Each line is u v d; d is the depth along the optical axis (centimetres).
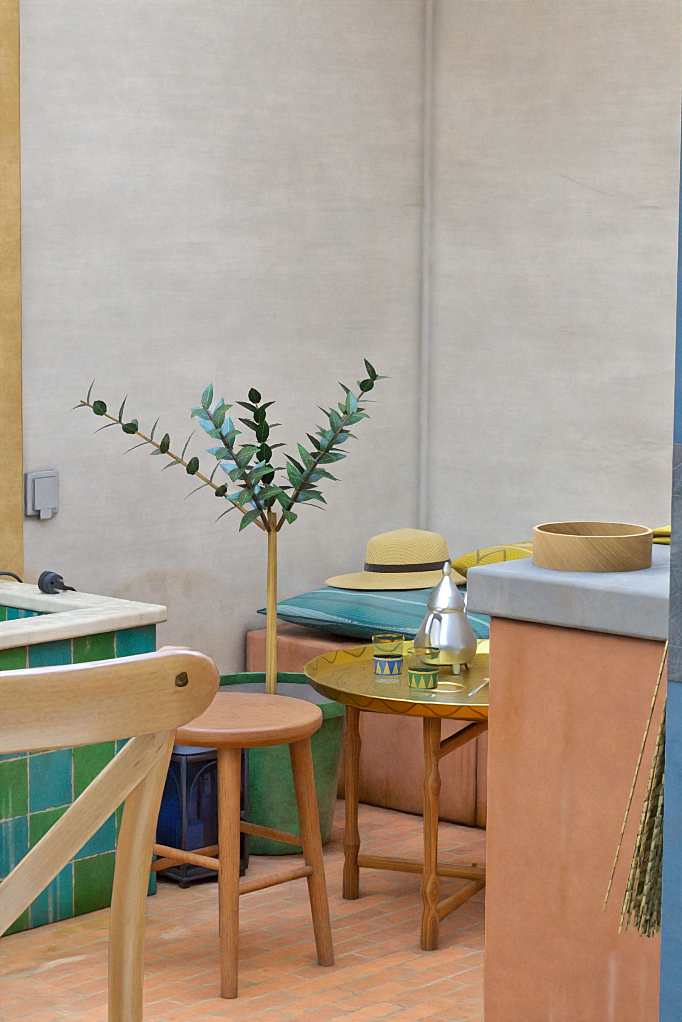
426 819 409.4
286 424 534.7
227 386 520.1
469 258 556.2
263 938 417.7
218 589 523.5
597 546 236.8
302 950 411.3
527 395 548.7
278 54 522.8
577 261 536.6
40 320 479.9
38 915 422.6
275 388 531.1
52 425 484.6
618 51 524.8
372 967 402.5
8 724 184.3
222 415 450.3
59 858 191.3
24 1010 379.7
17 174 464.6
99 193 488.4
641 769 229.4
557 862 236.8
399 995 388.4
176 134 502.7
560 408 543.0
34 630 414.3
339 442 462.0
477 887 433.0
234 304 519.5
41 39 473.9
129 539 502.8
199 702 191.4
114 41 487.9
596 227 532.5
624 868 231.6
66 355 485.7
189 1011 379.9
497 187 549.2
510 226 547.8
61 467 487.3
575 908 235.9
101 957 406.5
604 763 232.1
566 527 247.4
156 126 498.3
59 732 185.9
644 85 521.2
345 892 441.5
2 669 411.7
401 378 561.9
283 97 525.0
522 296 547.2
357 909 435.3
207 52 507.1
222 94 511.4
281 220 527.9
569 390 541.0
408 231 559.2
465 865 434.1
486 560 510.8
